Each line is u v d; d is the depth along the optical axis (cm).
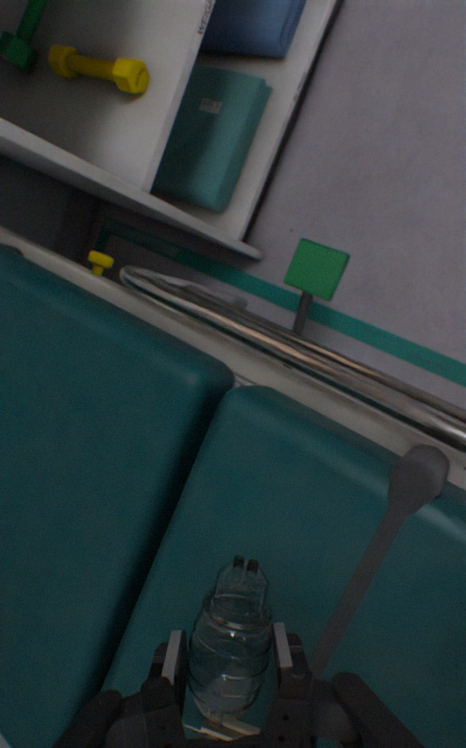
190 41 68.3
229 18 93.8
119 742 17.9
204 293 71.3
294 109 104.7
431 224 92.6
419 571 36.2
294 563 41.1
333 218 102.1
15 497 59.0
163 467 48.7
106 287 64.3
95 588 52.5
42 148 56.4
